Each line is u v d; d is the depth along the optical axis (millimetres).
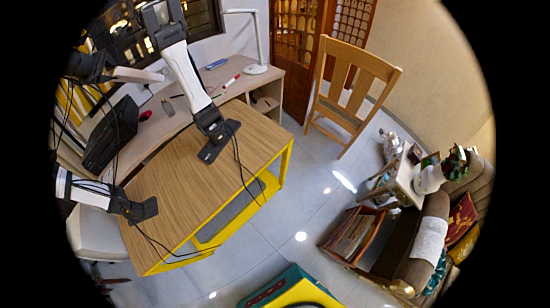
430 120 959
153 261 204
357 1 702
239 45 853
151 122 469
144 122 476
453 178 183
